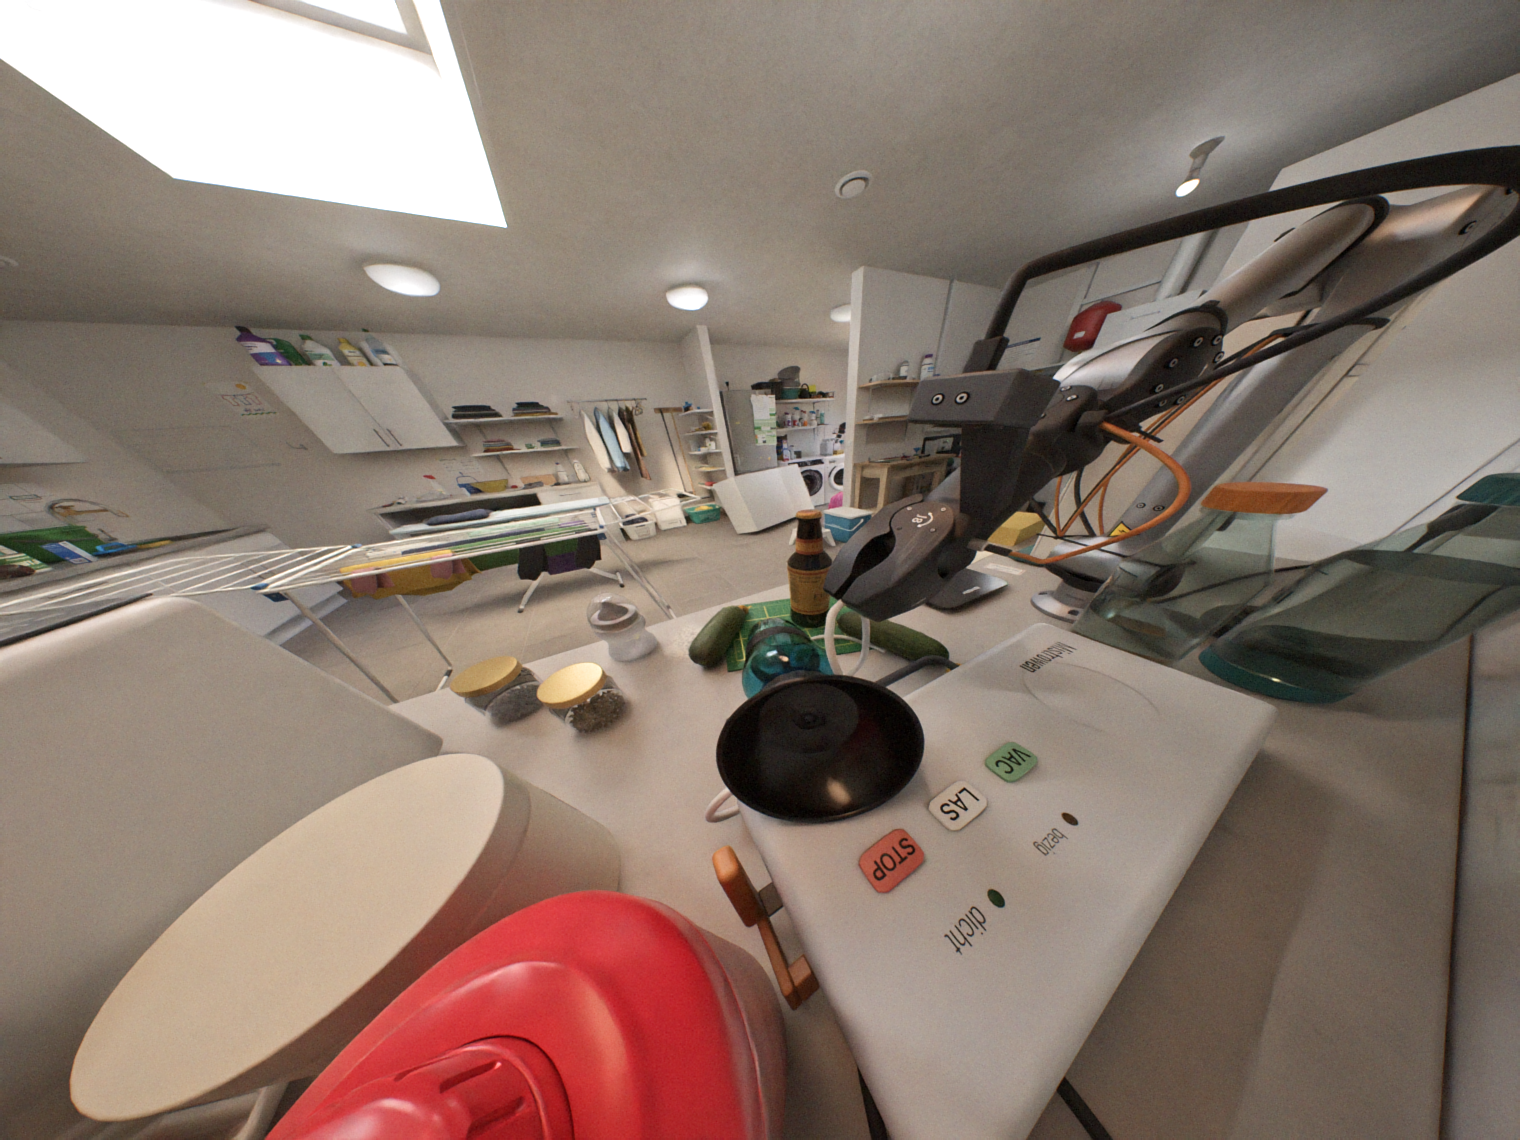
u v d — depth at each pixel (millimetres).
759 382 3646
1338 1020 143
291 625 2164
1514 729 233
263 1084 90
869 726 203
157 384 2120
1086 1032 113
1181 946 166
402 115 1194
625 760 293
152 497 2205
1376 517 1090
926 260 2091
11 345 1852
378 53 1117
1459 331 887
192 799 155
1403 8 915
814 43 870
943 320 2565
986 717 232
